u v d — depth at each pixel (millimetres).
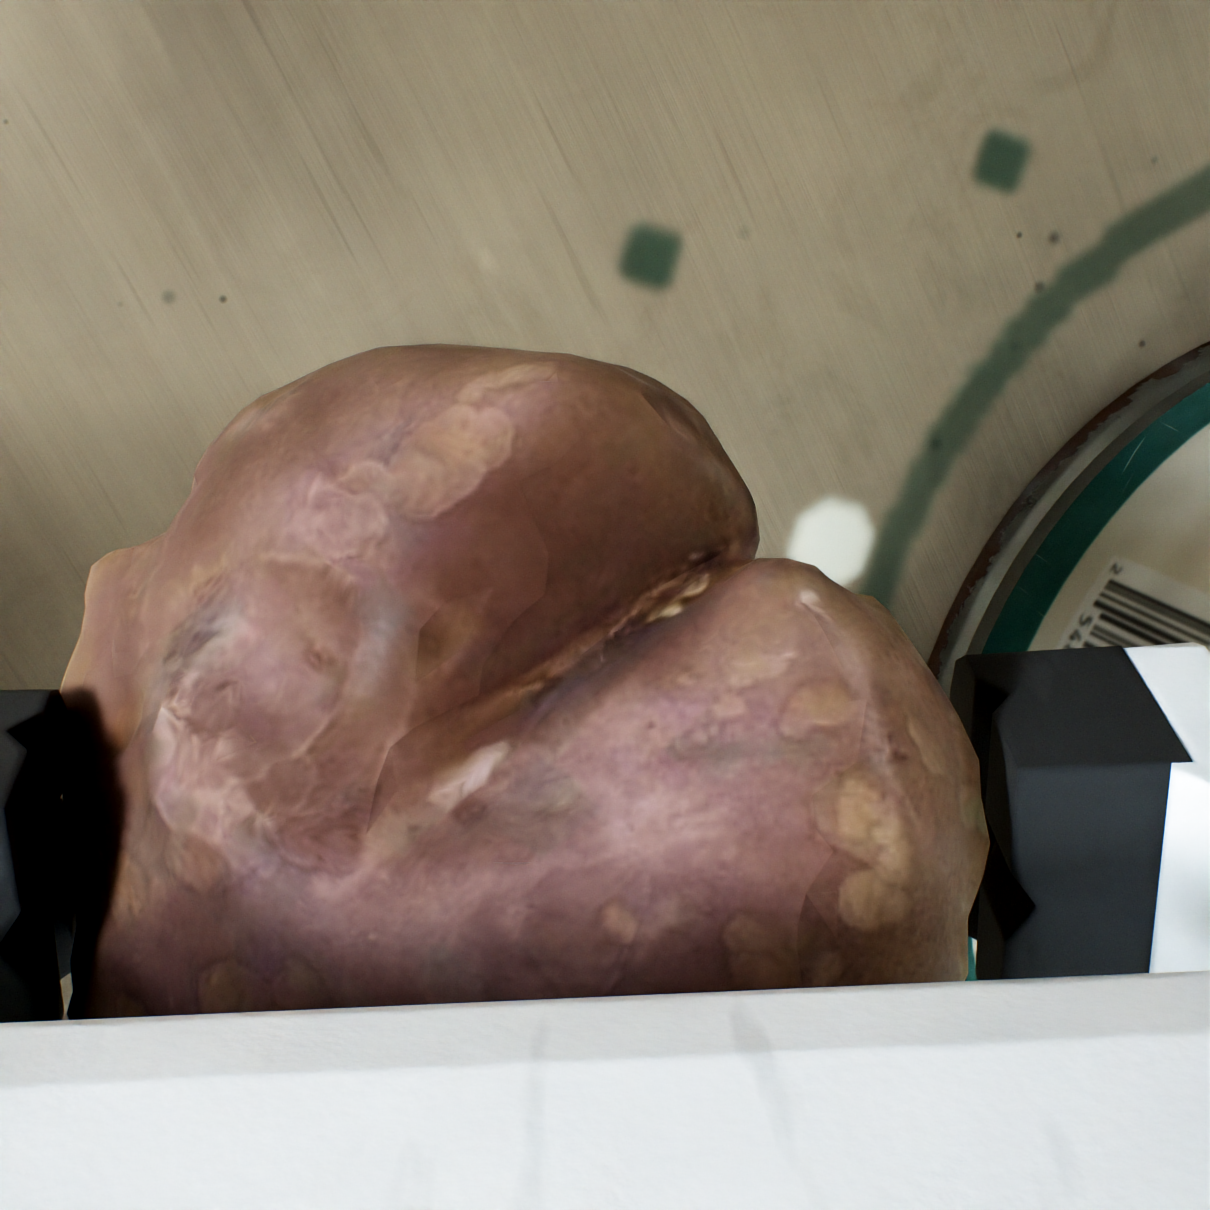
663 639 120
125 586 131
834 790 112
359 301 205
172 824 119
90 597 134
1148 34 227
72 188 193
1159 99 230
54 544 200
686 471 123
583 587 121
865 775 113
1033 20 222
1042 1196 73
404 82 201
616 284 213
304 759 118
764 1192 73
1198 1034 81
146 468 202
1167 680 127
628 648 120
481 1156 75
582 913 112
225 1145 76
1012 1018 82
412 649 119
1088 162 229
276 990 115
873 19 216
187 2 192
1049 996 84
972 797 117
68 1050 81
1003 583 232
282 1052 81
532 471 120
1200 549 210
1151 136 230
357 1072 79
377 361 129
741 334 219
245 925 116
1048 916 122
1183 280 236
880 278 223
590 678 120
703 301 217
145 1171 75
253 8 194
